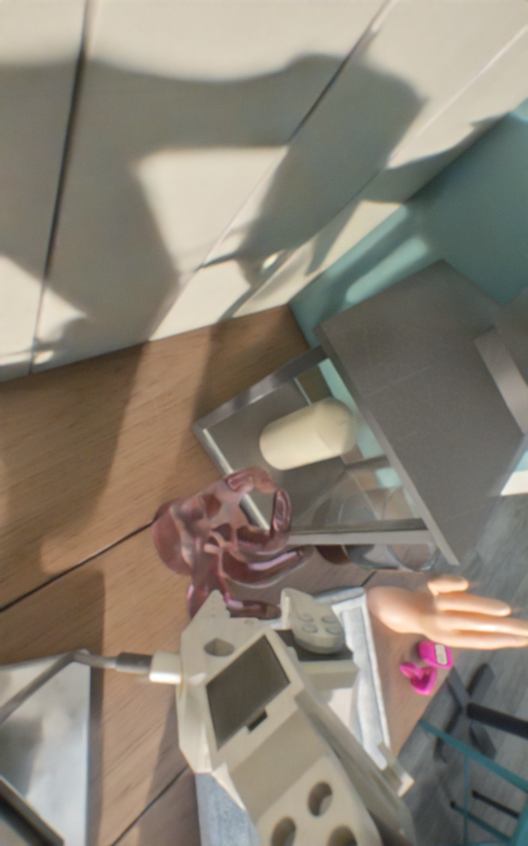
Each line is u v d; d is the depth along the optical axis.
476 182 0.292
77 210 0.162
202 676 0.134
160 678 0.158
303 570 0.398
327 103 0.171
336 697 0.144
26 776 0.241
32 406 0.301
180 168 0.167
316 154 0.204
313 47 0.140
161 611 0.317
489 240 0.301
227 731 0.105
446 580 0.338
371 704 0.373
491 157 0.280
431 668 0.422
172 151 0.155
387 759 0.123
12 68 0.102
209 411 0.382
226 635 0.158
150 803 0.286
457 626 0.345
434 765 1.551
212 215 0.213
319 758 0.091
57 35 0.100
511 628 0.318
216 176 0.183
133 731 0.288
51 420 0.306
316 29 0.134
